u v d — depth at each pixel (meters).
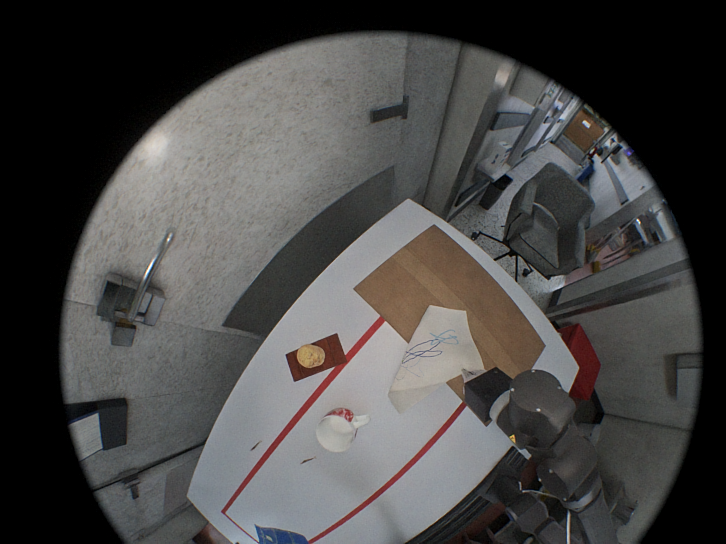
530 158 1.404
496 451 0.423
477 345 0.436
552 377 0.139
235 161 0.167
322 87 0.110
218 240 0.283
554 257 0.659
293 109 0.137
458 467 0.422
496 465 0.417
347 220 0.628
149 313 0.191
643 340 0.396
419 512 0.413
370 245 0.456
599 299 0.641
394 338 0.442
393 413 0.432
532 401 0.135
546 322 0.445
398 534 0.407
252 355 0.859
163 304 0.220
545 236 0.656
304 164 0.296
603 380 0.914
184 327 0.383
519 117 0.301
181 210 0.152
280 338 0.442
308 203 0.423
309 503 0.415
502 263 1.257
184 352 0.427
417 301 0.442
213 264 0.315
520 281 1.249
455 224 1.276
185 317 0.322
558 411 0.113
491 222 1.283
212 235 0.260
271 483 0.418
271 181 0.276
